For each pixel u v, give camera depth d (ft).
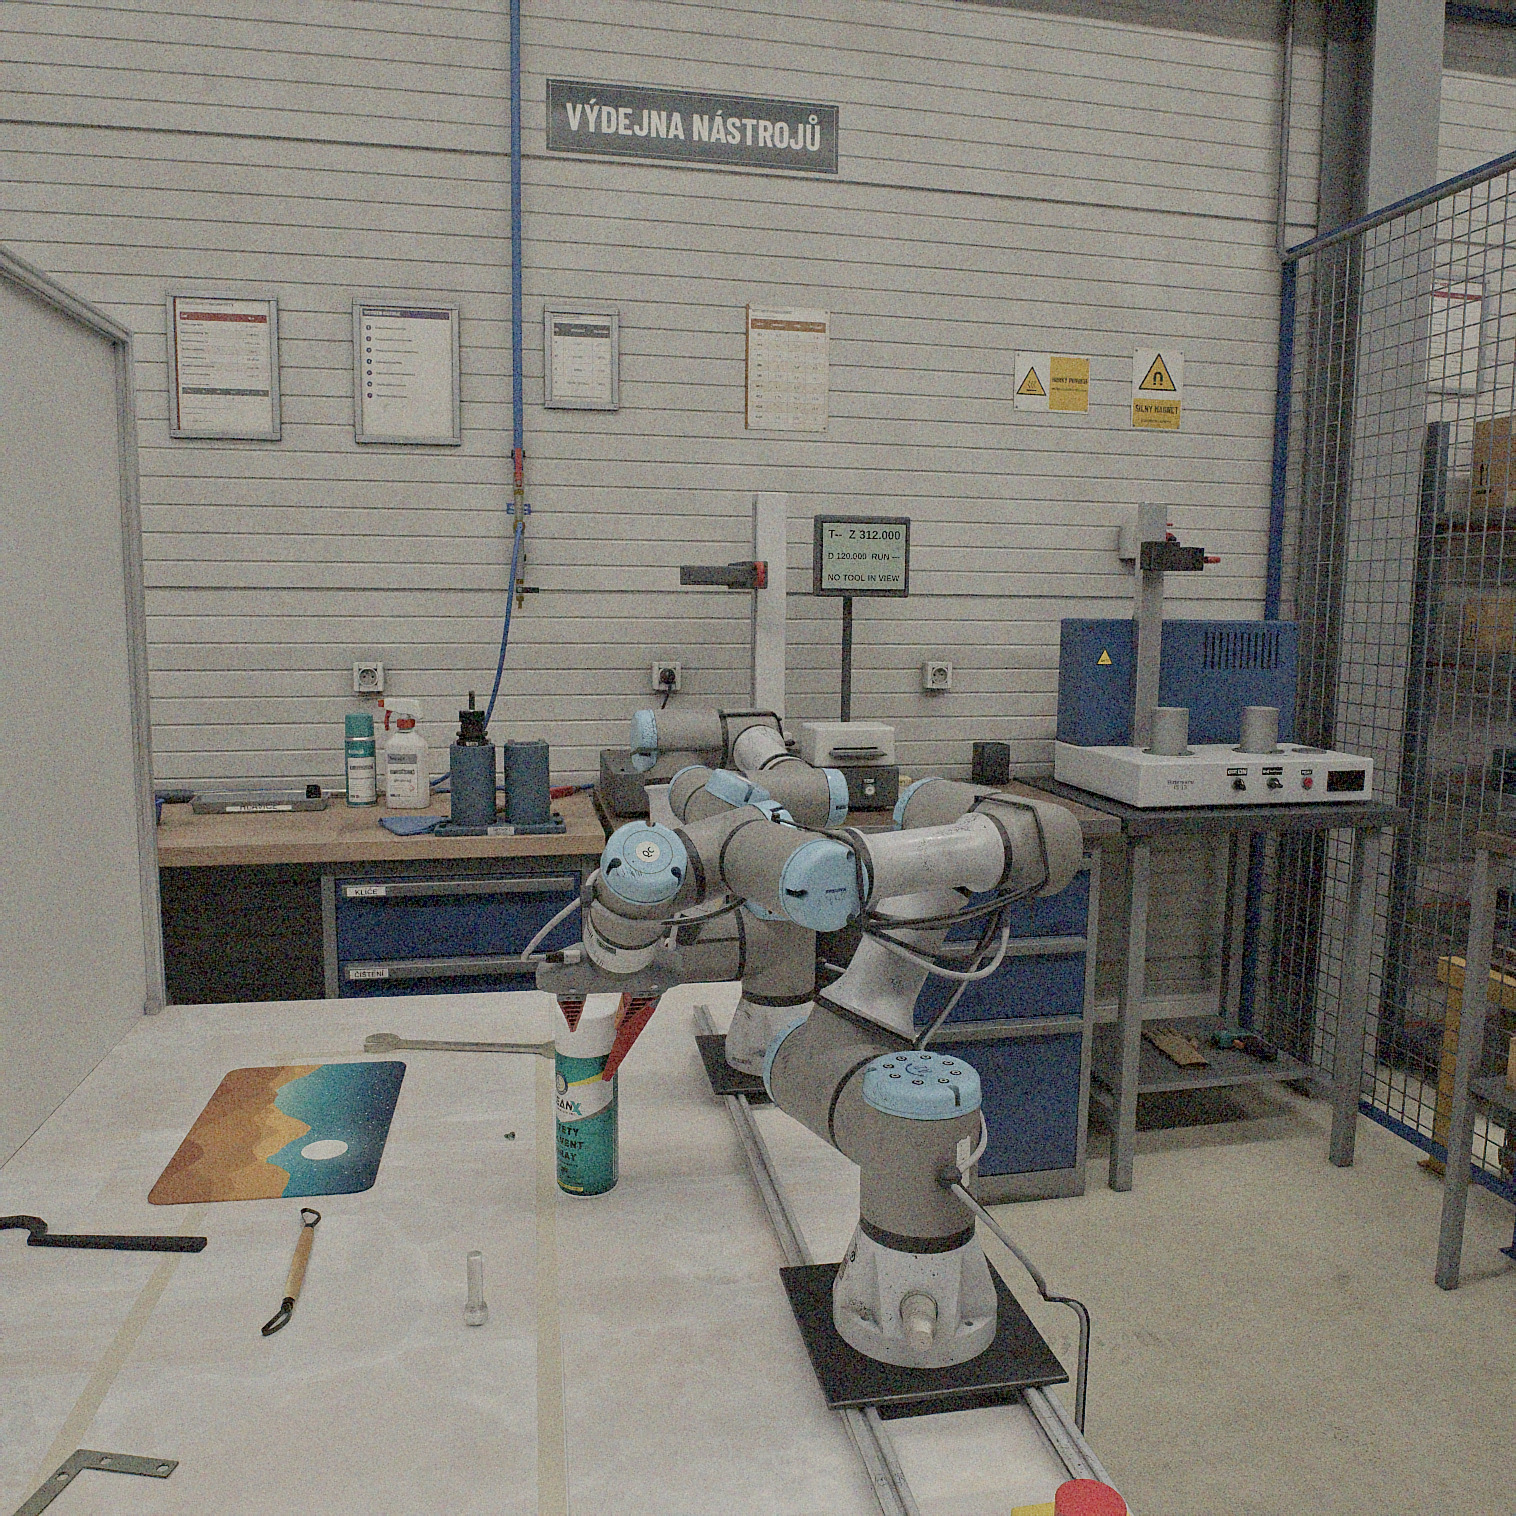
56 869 4.540
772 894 2.809
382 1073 4.875
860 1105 3.047
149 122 8.538
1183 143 10.167
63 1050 4.571
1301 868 10.458
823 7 9.414
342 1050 5.140
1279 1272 7.939
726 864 3.001
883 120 9.622
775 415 9.732
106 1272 3.404
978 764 10.067
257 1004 5.702
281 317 8.886
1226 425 10.568
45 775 4.450
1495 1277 7.855
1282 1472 6.064
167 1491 2.560
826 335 9.737
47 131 8.408
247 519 9.012
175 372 8.758
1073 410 10.250
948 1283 2.925
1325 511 10.795
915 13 9.567
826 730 8.517
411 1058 5.064
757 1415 2.851
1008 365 10.089
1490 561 11.317
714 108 9.335
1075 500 10.362
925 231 9.804
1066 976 8.727
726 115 9.360
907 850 2.952
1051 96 9.881
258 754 9.237
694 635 9.823
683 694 9.873
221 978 9.383
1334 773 9.049
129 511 5.318
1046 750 10.592
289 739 9.271
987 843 3.056
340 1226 3.691
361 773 8.567
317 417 9.026
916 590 10.165
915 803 3.478
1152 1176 9.299
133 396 5.286
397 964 7.652
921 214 9.782
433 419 9.187
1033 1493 2.598
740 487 9.751
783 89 9.430
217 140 8.646
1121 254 10.174
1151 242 10.216
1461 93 10.652
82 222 8.529
